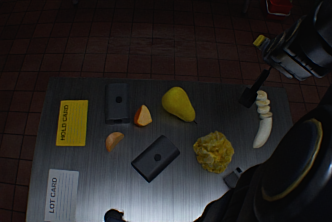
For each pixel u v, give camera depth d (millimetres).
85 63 1865
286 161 94
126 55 1921
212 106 748
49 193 602
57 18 2049
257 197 108
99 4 2147
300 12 2359
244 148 700
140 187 634
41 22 2022
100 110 715
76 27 2014
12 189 1427
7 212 1360
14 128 1601
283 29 2207
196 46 2011
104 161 655
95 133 685
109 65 1872
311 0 2491
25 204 1399
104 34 1997
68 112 702
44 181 616
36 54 1873
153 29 2054
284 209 82
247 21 2197
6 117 1629
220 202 165
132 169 652
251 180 138
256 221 103
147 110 706
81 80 751
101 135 684
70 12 2087
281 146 108
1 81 1747
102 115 709
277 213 84
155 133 699
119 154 666
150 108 730
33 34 1959
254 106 760
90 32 1998
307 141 88
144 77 1849
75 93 731
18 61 1834
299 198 77
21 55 1860
